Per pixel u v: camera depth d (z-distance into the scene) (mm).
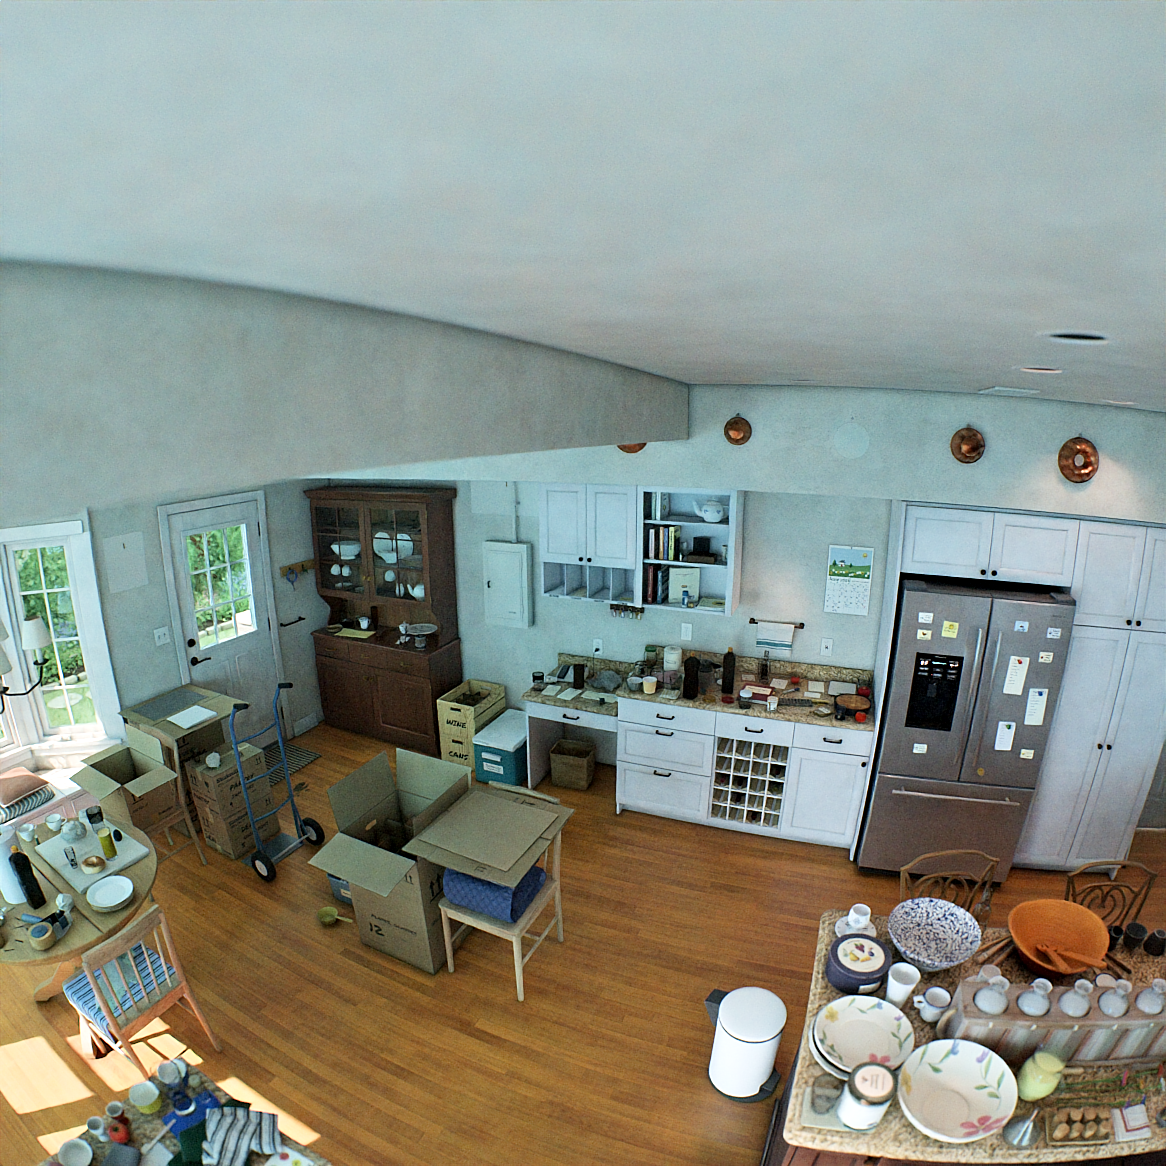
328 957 2777
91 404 644
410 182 515
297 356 954
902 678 3052
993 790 2943
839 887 3278
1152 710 2661
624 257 805
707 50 304
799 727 3515
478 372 1461
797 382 2896
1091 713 2820
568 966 2815
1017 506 2799
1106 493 2589
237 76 295
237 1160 1009
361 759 4806
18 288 526
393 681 4930
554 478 3782
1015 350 1325
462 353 1392
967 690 2923
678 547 4088
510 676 4996
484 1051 2299
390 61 309
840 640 3936
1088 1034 1109
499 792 2884
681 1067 2207
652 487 3907
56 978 2075
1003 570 2908
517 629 4881
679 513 4191
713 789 3841
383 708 5035
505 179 522
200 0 212
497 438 1572
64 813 3169
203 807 3452
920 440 2940
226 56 270
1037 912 1666
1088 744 2849
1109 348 1085
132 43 229
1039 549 2816
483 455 1519
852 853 3495
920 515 3036
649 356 2036
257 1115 1169
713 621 4256
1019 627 2758
